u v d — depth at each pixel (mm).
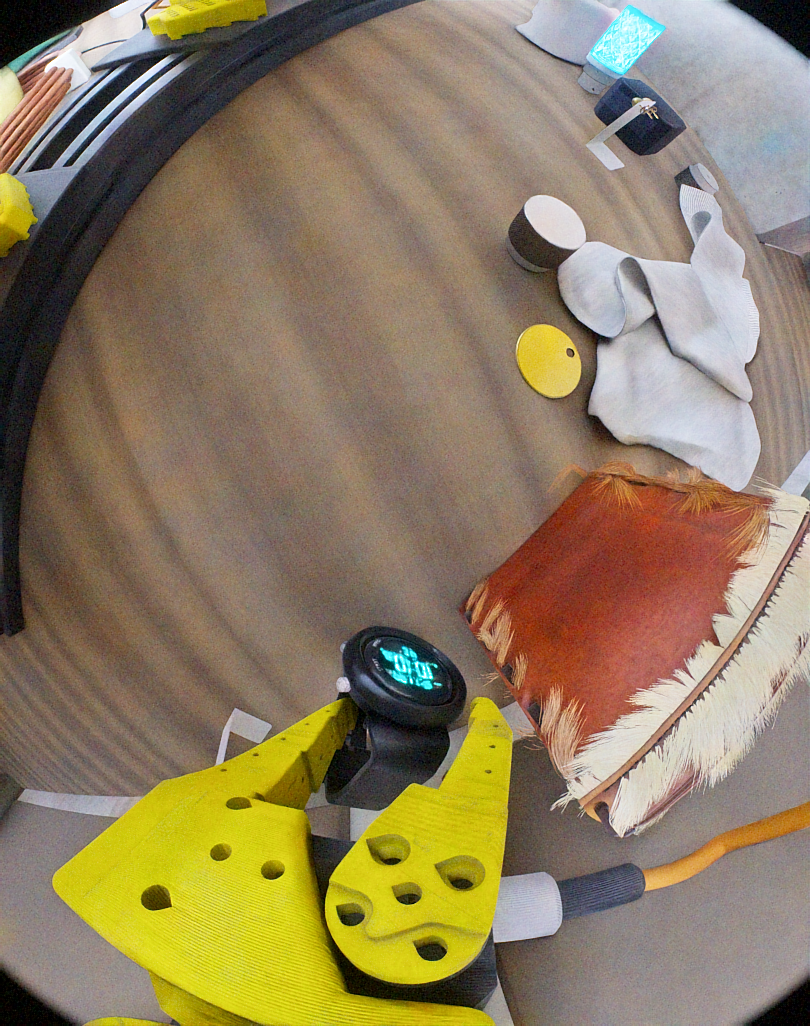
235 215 87
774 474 175
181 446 110
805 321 149
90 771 141
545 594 103
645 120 63
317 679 143
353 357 113
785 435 169
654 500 91
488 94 77
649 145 80
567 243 88
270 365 109
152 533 115
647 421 136
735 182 93
